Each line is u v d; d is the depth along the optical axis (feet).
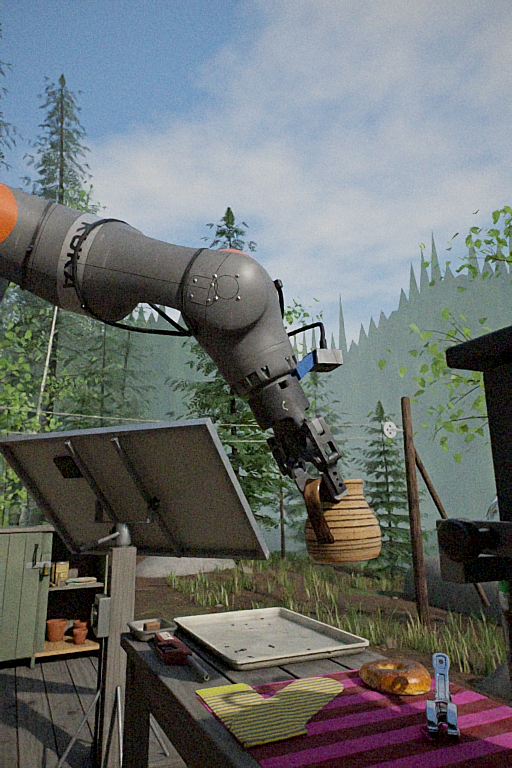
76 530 7.804
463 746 1.980
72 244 2.162
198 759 2.334
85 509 7.422
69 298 2.243
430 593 19.892
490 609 17.249
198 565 24.302
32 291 2.274
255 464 31.788
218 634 3.643
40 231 2.153
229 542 6.839
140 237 2.182
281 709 2.294
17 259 2.155
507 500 0.836
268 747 1.974
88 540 7.860
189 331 2.183
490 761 1.870
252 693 2.501
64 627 11.348
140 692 3.335
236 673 2.827
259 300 2.083
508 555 0.807
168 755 6.388
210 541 6.953
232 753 1.942
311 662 3.004
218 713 2.278
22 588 10.422
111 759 6.026
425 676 2.517
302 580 24.918
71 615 11.879
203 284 2.039
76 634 10.894
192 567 23.934
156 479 6.568
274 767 1.824
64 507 7.554
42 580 10.654
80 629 11.168
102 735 6.050
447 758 1.889
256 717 2.210
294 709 2.302
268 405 2.206
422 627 14.359
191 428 5.744
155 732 6.378
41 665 10.511
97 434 6.284
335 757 1.891
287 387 2.215
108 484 6.929
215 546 6.981
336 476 2.135
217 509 6.535
